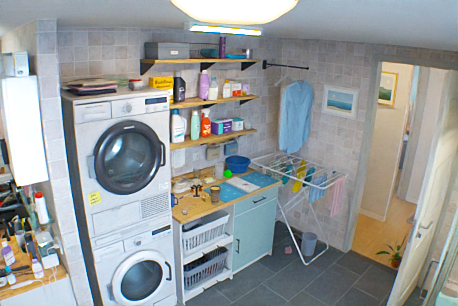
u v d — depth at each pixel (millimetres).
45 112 1400
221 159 3317
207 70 2915
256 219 3008
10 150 1365
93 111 1631
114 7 1035
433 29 1083
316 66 3314
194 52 2765
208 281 2746
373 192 4104
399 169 6009
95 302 2119
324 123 3368
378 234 3767
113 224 1877
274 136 3856
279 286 2885
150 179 1947
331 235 3528
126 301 2015
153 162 1951
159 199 2097
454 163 2442
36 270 1595
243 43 3145
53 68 1379
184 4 576
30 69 1497
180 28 2487
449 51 2327
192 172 3061
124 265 1956
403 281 2256
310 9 962
